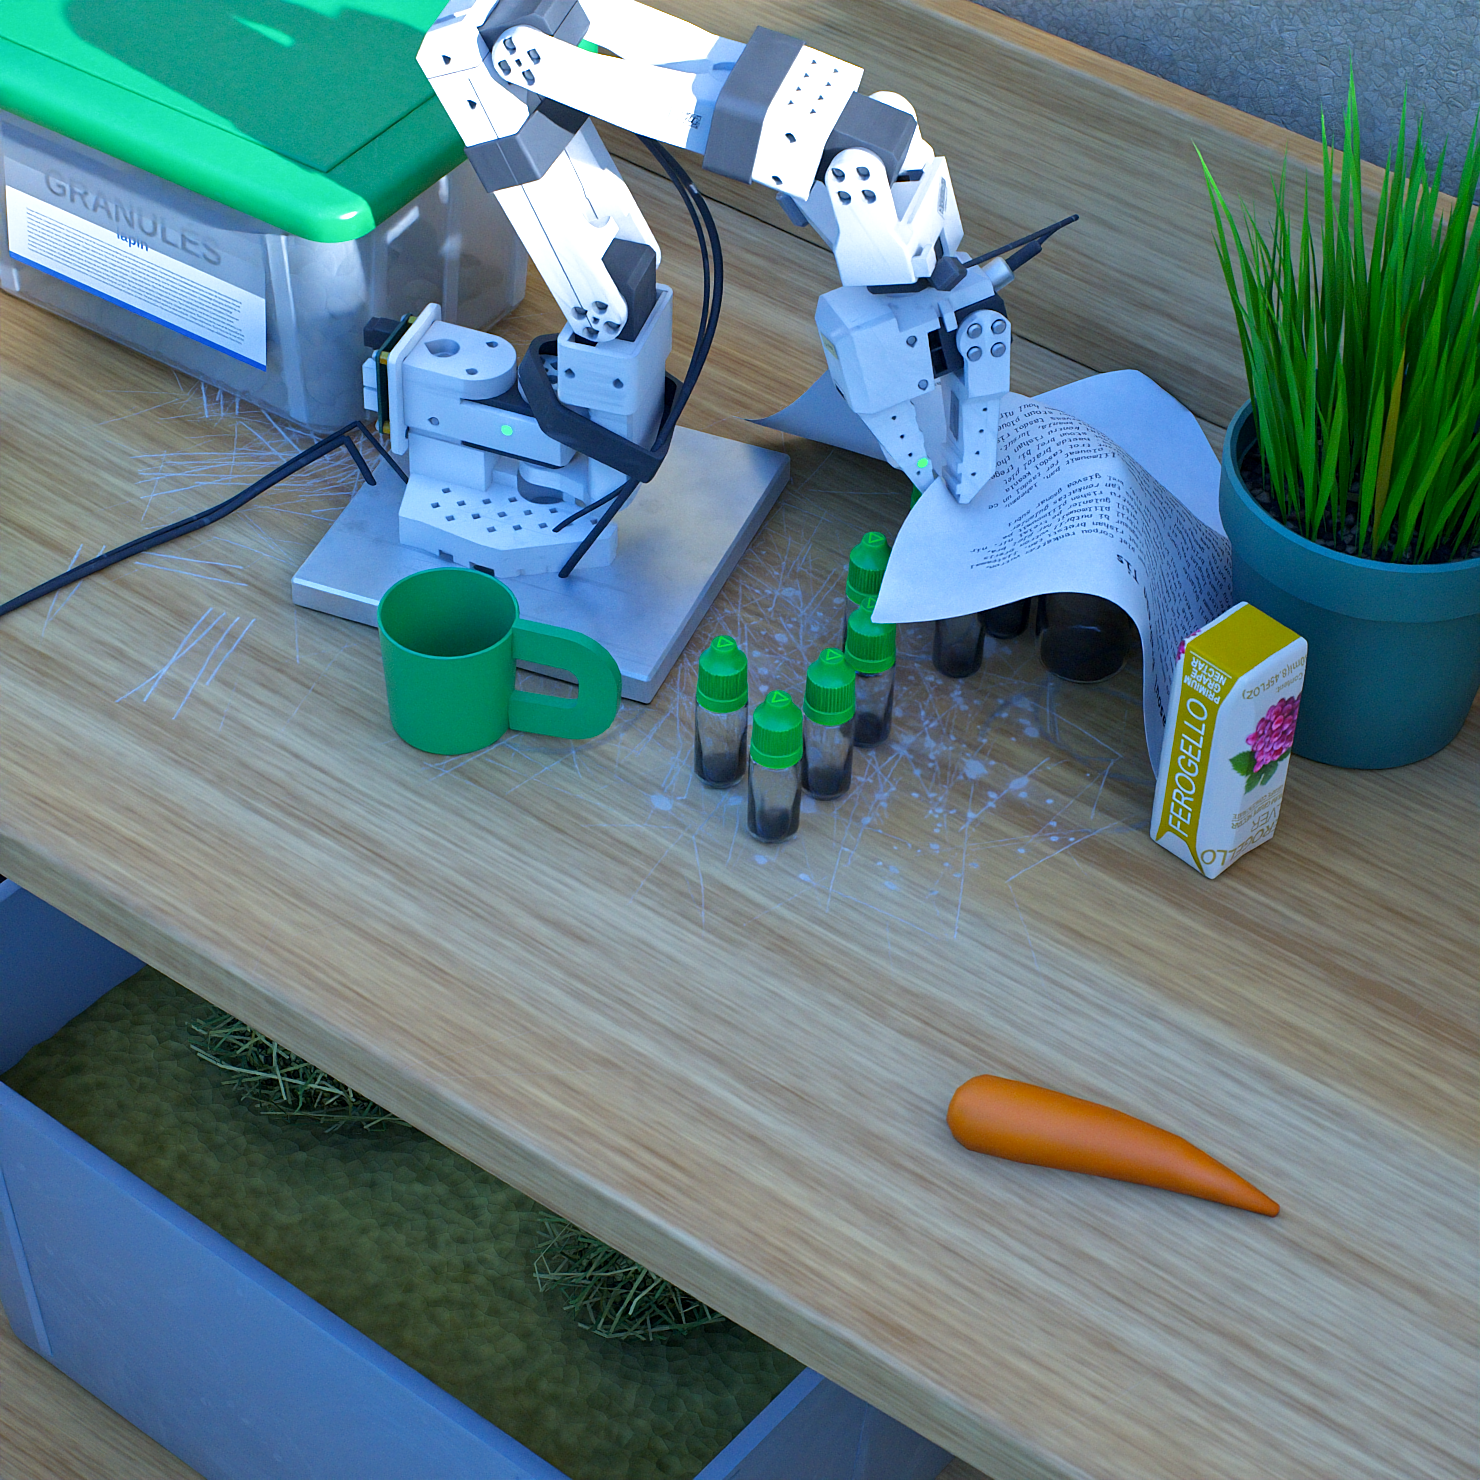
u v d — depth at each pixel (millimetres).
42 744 1482
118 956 1973
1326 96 1596
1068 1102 1324
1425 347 1356
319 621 1542
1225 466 1441
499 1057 1363
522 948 1405
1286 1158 1337
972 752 1493
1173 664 1483
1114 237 1633
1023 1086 1330
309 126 1553
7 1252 1921
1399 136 1428
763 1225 1307
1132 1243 1305
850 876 1438
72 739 1484
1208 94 1635
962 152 1661
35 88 1573
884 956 1407
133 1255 1805
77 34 1602
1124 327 1658
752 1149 1333
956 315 1438
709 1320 1787
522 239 1449
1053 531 1444
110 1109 1915
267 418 1643
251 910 1416
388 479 1589
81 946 1945
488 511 1551
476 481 1558
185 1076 1936
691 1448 1767
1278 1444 1242
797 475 1623
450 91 1413
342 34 1607
